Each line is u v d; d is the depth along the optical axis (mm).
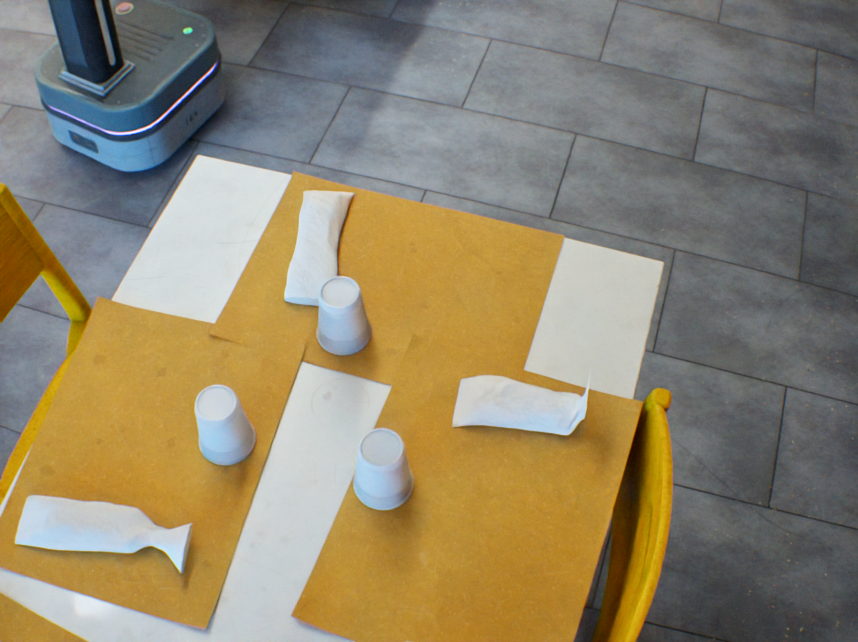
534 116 2696
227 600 1163
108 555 1189
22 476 1246
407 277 1431
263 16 2941
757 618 1920
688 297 2363
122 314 1389
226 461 1257
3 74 2820
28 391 2201
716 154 2629
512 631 1145
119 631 1136
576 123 2684
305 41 2871
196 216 1494
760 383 2230
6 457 2104
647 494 1270
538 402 1285
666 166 2600
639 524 1272
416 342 1360
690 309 2343
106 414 1300
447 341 1371
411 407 1311
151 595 1162
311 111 2702
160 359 1349
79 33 2272
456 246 1463
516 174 2575
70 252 2428
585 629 1914
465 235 1474
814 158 2632
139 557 1189
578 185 2557
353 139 2642
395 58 2826
